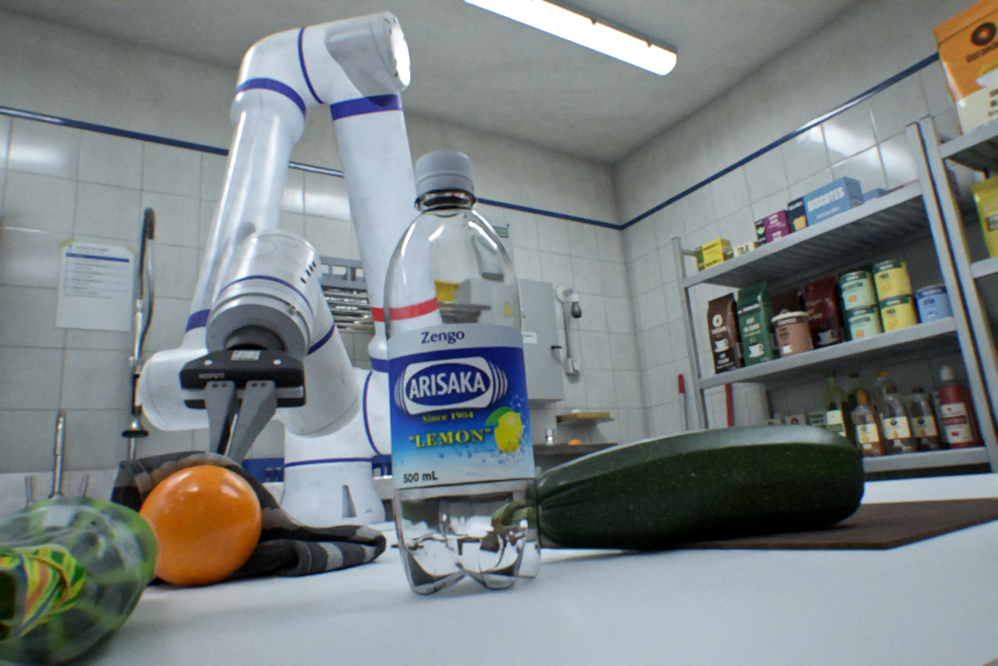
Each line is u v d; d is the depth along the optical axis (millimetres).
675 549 407
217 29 2533
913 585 220
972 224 2302
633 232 3725
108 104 2464
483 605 259
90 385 2215
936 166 1982
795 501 400
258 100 1011
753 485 399
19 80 2323
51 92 2369
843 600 205
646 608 222
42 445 2105
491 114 3272
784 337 2450
